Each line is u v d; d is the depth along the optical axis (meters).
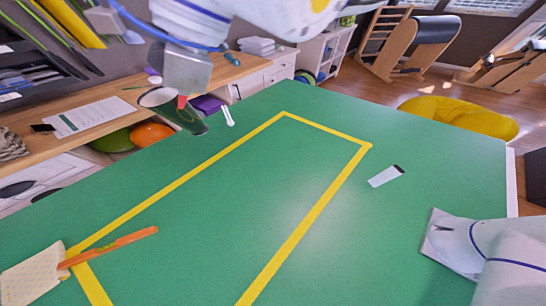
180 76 0.254
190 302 0.413
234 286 0.434
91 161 0.724
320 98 1.065
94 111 0.715
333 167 0.696
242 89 1.129
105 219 0.546
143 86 0.861
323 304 0.412
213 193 0.612
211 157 0.728
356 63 3.093
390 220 0.551
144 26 0.202
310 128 0.864
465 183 0.648
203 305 0.409
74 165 0.669
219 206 0.579
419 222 0.547
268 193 0.613
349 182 0.647
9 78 0.607
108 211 0.564
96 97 0.798
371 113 0.958
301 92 1.114
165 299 0.416
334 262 0.471
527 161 1.502
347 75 2.742
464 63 2.820
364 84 2.532
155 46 0.253
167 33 0.245
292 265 0.465
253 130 0.850
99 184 0.634
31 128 0.643
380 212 0.569
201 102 1.109
